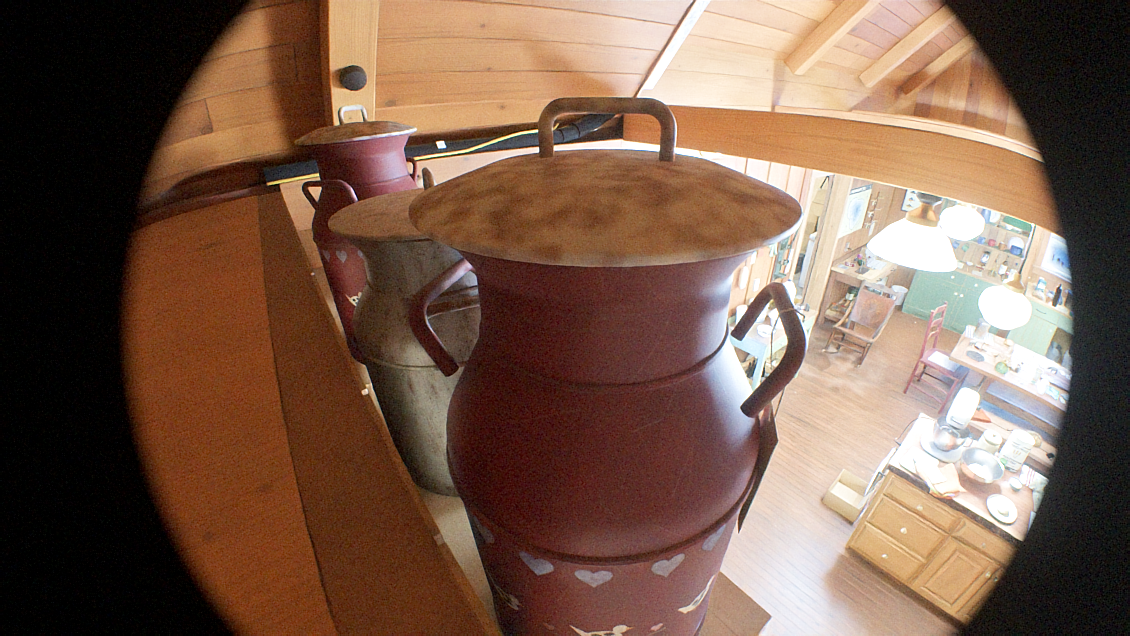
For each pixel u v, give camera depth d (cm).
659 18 170.3
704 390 27.0
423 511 29.2
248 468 31.6
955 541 199.2
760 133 159.7
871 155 131.0
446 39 133.0
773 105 297.6
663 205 19.5
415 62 135.1
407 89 143.5
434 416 57.1
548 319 23.1
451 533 60.4
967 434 215.3
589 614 30.9
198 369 43.6
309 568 24.7
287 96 119.7
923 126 224.8
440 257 49.7
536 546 27.0
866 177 134.8
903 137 121.3
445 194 23.5
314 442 34.6
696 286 22.1
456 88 154.8
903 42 324.8
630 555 26.4
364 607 22.9
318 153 75.8
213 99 103.8
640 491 25.2
